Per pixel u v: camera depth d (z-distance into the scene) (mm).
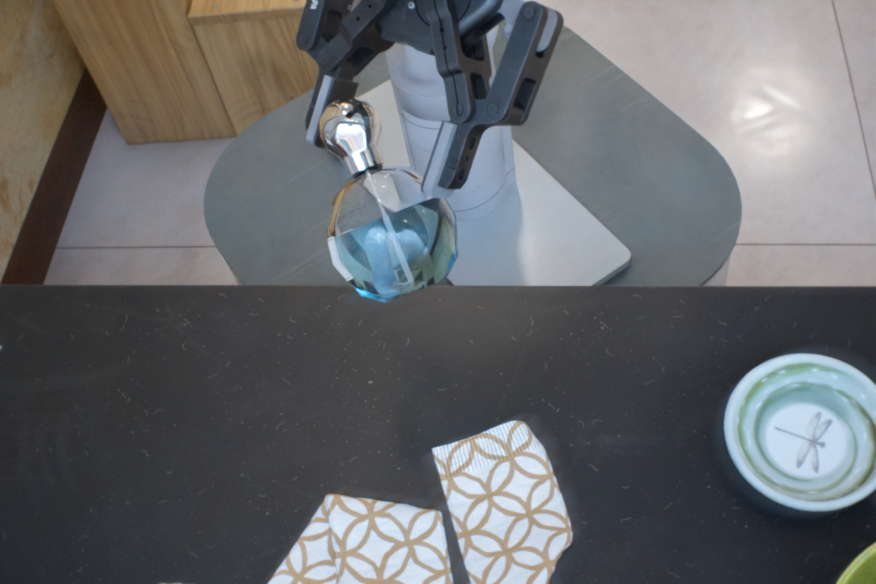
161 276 1401
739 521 551
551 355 624
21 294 699
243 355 649
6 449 629
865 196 1342
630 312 635
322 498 587
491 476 581
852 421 565
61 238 1463
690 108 1465
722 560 539
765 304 626
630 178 1021
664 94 1486
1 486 614
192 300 678
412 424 608
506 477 579
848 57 1490
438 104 869
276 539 576
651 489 568
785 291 630
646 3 1602
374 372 631
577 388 609
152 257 1422
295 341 651
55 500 604
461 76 488
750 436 567
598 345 624
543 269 959
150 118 1502
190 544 579
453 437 600
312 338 650
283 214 1046
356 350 642
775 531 545
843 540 537
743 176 1384
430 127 895
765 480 547
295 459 604
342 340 647
